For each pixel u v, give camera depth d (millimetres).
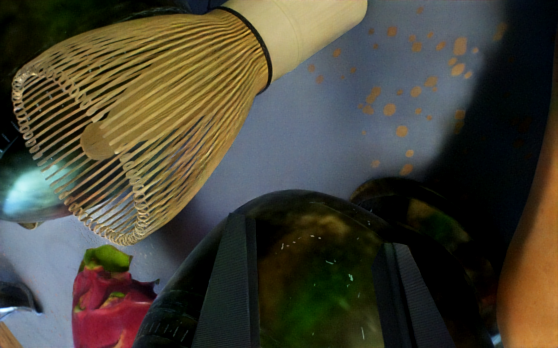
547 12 238
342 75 316
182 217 471
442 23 269
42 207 306
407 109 302
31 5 269
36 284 751
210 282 139
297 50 268
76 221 590
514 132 273
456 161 299
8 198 295
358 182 345
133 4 287
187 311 270
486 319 317
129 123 241
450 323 262
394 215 322
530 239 219
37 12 270
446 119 291
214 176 422
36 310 791
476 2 254
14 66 269
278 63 264
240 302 137
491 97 271
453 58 274
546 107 257
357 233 271
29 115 255
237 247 148
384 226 276
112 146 238
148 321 285
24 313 844
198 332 129
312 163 360
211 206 441
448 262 308
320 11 270
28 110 273
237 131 253
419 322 145
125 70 283
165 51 272
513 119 269
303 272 263
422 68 286
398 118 308
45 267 703
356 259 264
